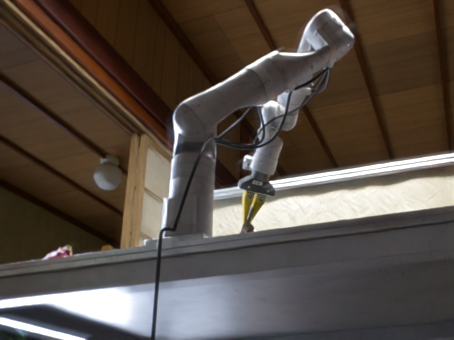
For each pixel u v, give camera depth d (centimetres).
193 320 152.7
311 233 94.0
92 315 143.3
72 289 104.6
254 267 95.8
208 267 98.3
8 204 404.3
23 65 281.4
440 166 189.6
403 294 132.5
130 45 219.3
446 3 250.2
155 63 237.4
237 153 319.0
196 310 141.6
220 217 208.3
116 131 342.6
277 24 259.4
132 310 139.5
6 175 392.7
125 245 209.8
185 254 100.1
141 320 150.7
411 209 188.1
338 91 310.5
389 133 354.8
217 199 209.4
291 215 199.6
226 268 97.2
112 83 202.9
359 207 194.4
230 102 115.9
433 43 275.2
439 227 89.3
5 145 354.2
